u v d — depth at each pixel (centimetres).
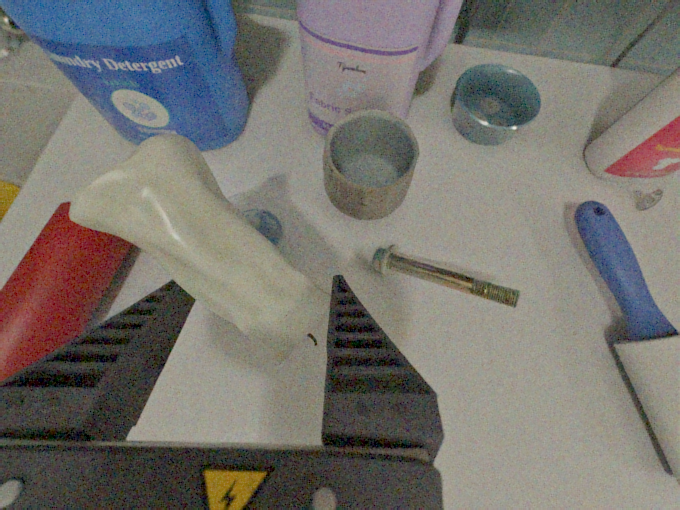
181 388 24.3
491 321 27.1
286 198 30.4
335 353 12.0
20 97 52.5
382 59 22.8
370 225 29.8
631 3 38.8
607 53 44.8
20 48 51.9
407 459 9.1
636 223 31.0
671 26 40.5
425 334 26.5
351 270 28.2
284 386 24.7
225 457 8.8
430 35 23.8
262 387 24.6
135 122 27.7
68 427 10.0
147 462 8.7
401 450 10.1
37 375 11.8
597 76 37.7
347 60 23.5
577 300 28.1
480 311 27.4
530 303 27.8
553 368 26.0
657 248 30.2
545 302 27.9
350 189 23.9
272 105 34.2
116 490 8.2
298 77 35.7
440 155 32.8
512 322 27.1
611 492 23.1
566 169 32.9
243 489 8.2
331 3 20.1
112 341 13.3
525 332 26.9
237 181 30.8
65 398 10.5
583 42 43.8
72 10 18.9
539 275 28.7
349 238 29.2
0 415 10.1
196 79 24.5
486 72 33.2
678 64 44.6
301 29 23.5
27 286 21.1
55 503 8.0
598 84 37.3
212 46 24.2
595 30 42.2
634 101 36.6
